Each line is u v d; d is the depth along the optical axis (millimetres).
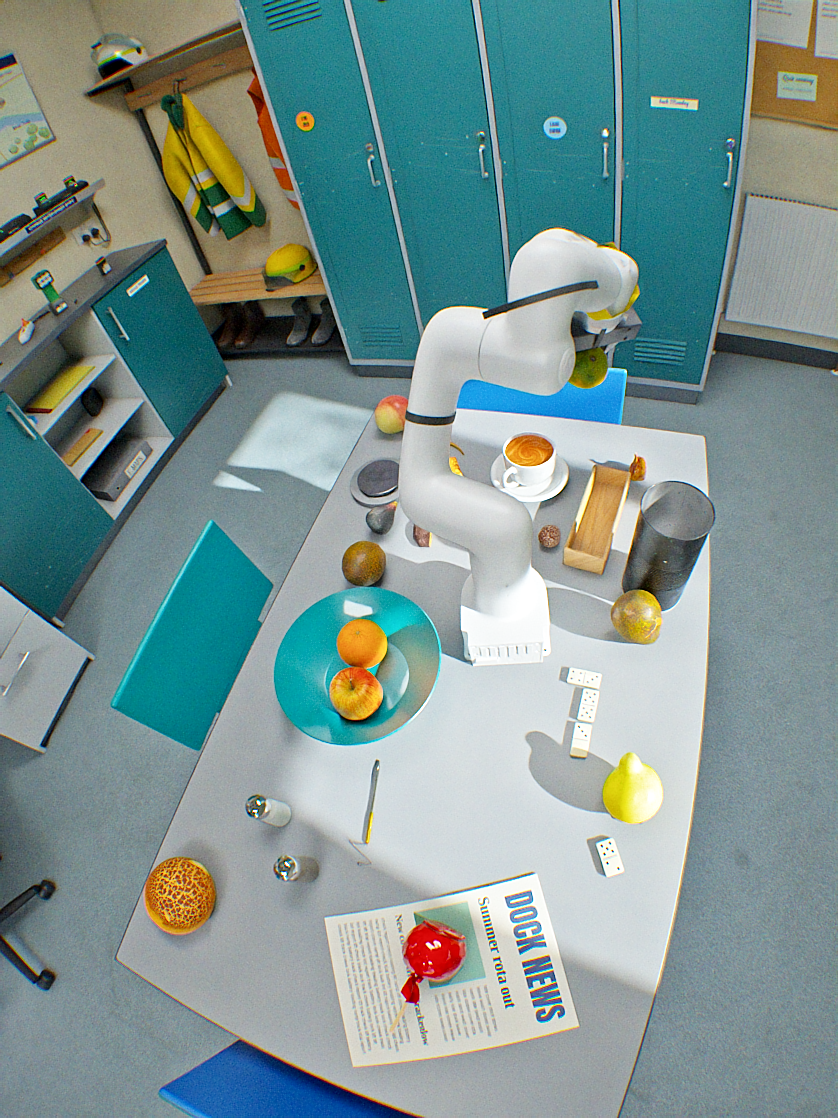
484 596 693
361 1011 496
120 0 1439
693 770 616
